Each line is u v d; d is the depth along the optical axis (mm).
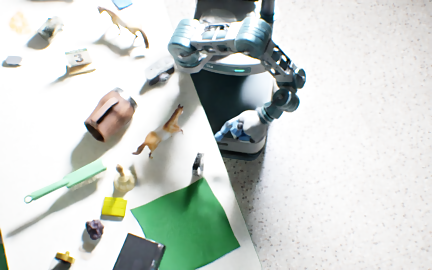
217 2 2296
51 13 2441
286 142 2905
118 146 2208
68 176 2092
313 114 2962
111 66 2341
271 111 1973
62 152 2200
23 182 2155
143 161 2184
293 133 2922
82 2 2461
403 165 2852
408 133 2918
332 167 2851
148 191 2138
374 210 2766
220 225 2085
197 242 2062
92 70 2329
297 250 2696
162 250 2030
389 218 2751
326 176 2834
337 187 2812
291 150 2887
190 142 2212
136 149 2127
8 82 2316
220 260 2039
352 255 2685
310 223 2744
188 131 2229
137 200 2125
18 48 2376
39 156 2194
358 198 2790
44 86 2308
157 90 2298
